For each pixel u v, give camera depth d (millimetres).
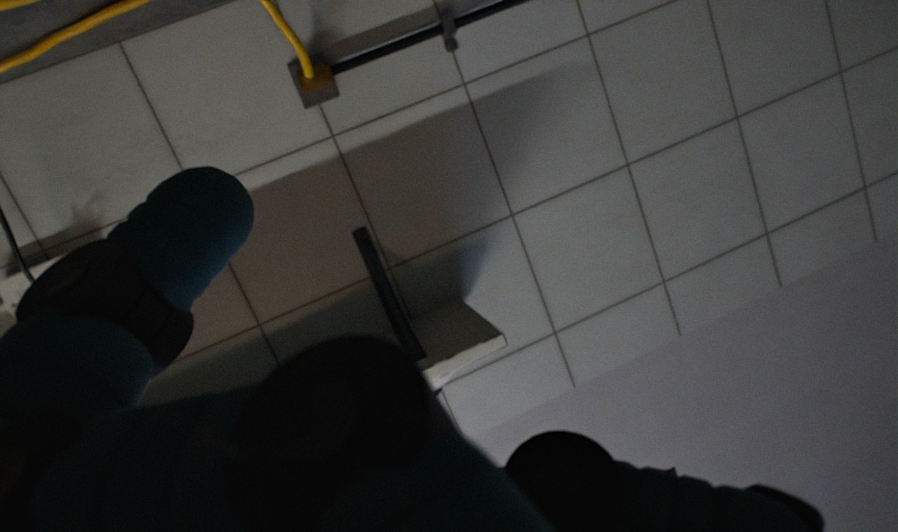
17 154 650
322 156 719
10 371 60
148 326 74
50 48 577
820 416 951
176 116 678
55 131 654
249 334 735
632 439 883
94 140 664
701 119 818
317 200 726
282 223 722
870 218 905
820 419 952
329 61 703
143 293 73
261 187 710
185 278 79
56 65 644
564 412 851
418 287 772
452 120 745
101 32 612
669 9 782
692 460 912
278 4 681
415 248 762
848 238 902
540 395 835
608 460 68
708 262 857
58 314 66
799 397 936
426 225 760
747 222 860
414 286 770
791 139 853
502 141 763
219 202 83
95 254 74
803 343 920
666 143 813
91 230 678
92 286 68
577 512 65
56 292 69
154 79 667
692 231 843
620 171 805
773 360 914
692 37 795
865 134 878
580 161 790
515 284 800
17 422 54
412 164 744
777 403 929
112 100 661
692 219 840
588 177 797
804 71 839
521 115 763
